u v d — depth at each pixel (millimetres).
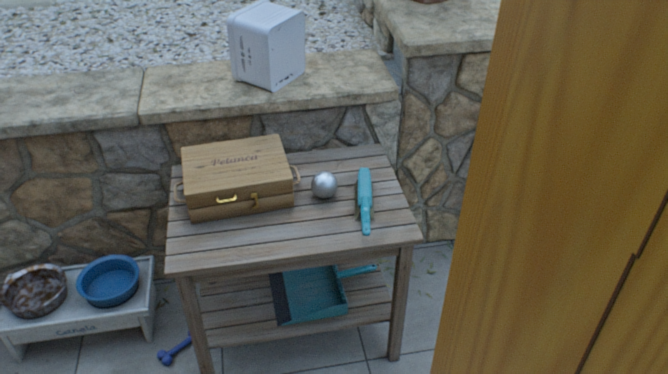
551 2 151
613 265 138
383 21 1874
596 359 150
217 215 1435
